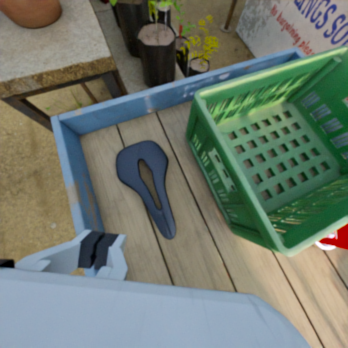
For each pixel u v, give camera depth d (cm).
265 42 143.8
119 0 50.0
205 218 35.2
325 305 31.5
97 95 133.2
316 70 35.2
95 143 38.9
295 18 115.3
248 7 146.6
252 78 27.2
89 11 36.4
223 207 33.8
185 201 36.1
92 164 37.2
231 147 39.9
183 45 80.5
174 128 41.8
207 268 32.1
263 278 32.2
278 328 5.1
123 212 34.4
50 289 5.1
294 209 30.6
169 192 36.5
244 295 6.3
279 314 5.6
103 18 73.5
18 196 104.3
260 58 41.8
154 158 33.9
